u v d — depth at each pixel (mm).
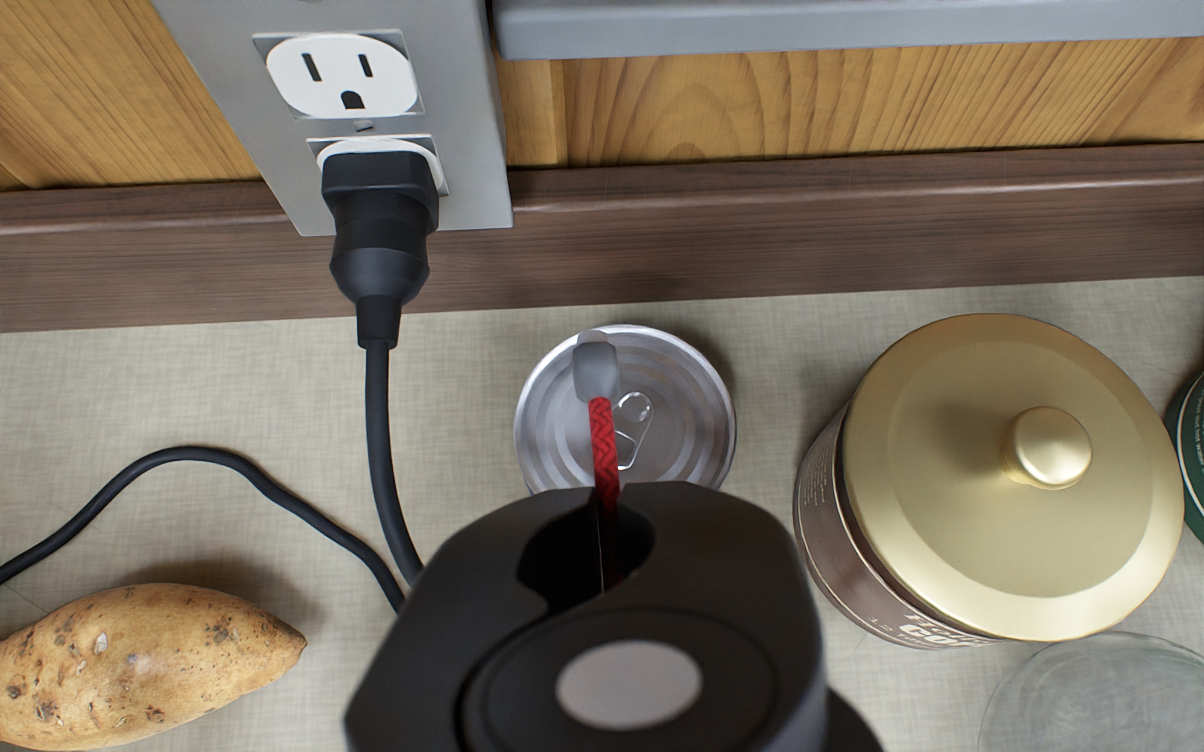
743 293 383
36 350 373
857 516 267
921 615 277
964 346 283
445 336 380
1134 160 319
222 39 196
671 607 126
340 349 377
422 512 352
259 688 327
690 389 333
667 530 154
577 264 347
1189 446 347
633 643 117
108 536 346
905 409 275
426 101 220
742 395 373
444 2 190
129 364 372
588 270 353
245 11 189
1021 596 255
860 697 331
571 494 195
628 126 304
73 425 362
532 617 127
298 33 195
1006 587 256
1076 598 255
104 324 371
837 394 375
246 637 300
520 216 310
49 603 336
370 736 103
